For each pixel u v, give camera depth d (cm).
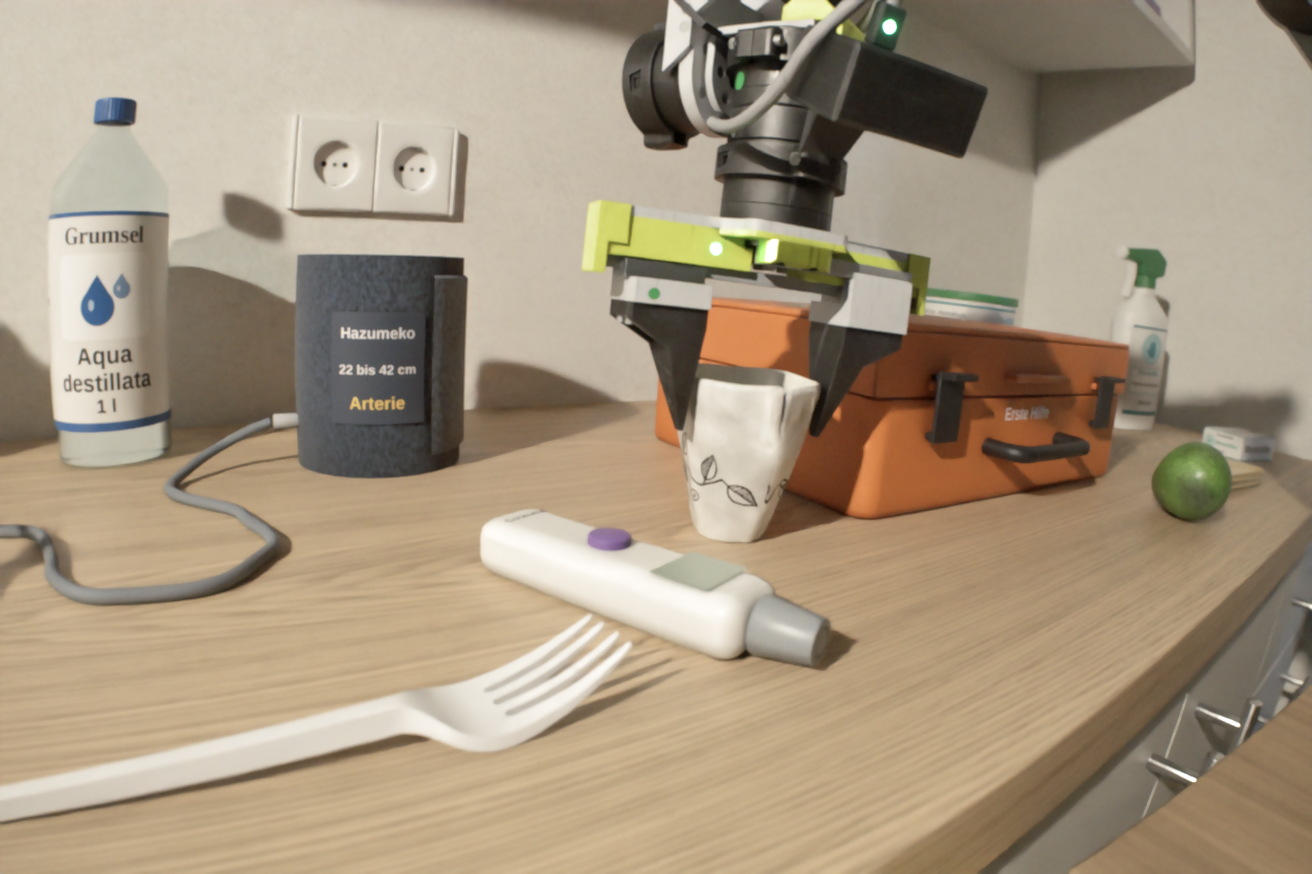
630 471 54.0
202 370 57.2
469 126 66.1
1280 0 22.0
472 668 25.8
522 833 17.8
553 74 69.6
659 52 37.5
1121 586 37.1
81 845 14.0
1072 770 25.0
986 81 109.6
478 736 20.9
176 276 54.1
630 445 62.1
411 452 48.3
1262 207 91.5
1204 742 50.3
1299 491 64.3
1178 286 104.6
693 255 35.6
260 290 58.7
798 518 45.9
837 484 47.0
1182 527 48.9
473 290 70.4
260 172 56.3
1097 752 26.4
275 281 59.3
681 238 35.2
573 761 21.1
